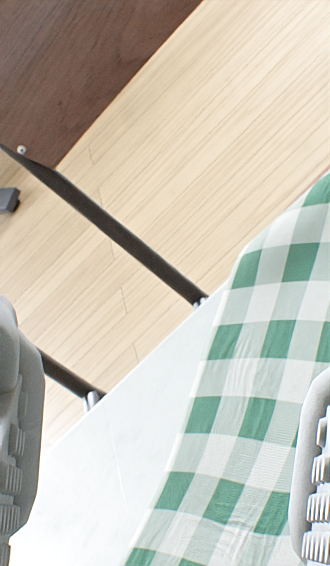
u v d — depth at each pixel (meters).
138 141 2.696
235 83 2.531
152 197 2.556
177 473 0.805
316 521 0.147
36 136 1.353
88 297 2.554
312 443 0.153
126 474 0.844
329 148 2.222
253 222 2.279
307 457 0.154
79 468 0.884
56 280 2.673
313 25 2.430
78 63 1.327
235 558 0.735
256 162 2.357
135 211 2.577
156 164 2.602
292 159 2.283
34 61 1.323
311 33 2.423
